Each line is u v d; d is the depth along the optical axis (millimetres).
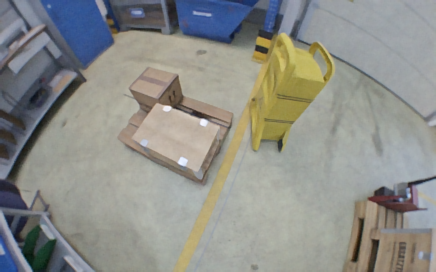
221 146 1202
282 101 777
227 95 1442
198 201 1010
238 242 886
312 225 919
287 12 1724
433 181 965
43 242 621
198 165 720
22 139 970
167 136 785
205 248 865
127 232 878
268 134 1150
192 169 714
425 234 314
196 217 959
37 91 1240
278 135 1164
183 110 1200
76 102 1411
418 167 1085
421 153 1183
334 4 1317
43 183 958
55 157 1091
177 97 1153
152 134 789
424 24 666
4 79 810
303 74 616
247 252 853
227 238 899
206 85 1498
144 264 786
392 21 978
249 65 1671
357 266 629
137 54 1785
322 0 1363
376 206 815
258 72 1619
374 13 1074
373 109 1485
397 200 774
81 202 936
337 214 942
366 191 1010
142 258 804
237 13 1417
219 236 904
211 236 903
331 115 1385
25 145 1123
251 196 1031
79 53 1475
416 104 1489
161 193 1024
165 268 786
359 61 1746
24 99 1167
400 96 1644
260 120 1005
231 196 1030
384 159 1153
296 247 853
